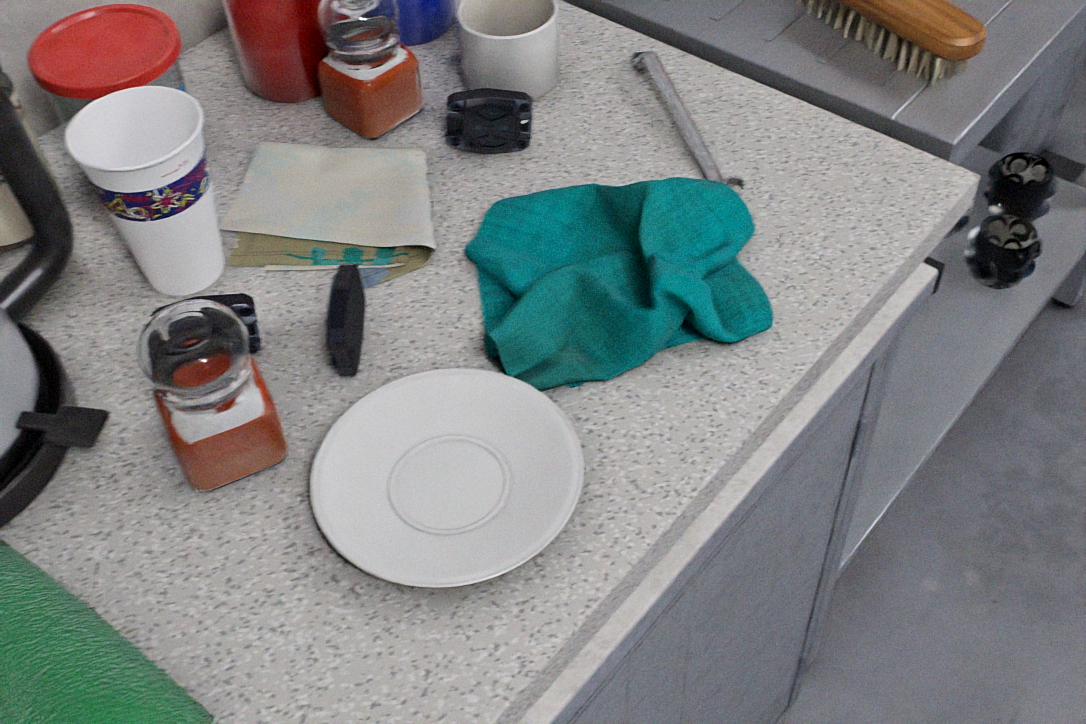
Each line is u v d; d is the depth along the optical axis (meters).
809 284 0.776
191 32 0.977
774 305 0.764
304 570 0.646
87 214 0.847
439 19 0.963
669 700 0.966
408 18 0.949
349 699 0.595
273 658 0.611
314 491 0.655
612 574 0.637
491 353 0.733
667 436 0.697
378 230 0.818
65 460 0.701
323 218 0.829
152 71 0.792
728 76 0.930
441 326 0.763
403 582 0.615
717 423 0.702
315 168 0.858
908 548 1.665
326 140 0.894
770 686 1.288
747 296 0.755
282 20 0.870
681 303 0.726
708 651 0.993
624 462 0.686
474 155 0.876
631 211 0.786
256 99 0.931
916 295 0.844
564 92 0.923
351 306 0.721
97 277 0.804
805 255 0.794
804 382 0.736
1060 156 2.159
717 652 1.020
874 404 1.142
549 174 0.859
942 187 0.834
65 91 0.782
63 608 0.601
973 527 1.684
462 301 0.777
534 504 0.653
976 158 1.891
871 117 0.900
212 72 0.958
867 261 0.788
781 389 0.718
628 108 0.907
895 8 0.906
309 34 0.888
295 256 0.808
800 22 0.975
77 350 0.760
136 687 0.570
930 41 0.889
